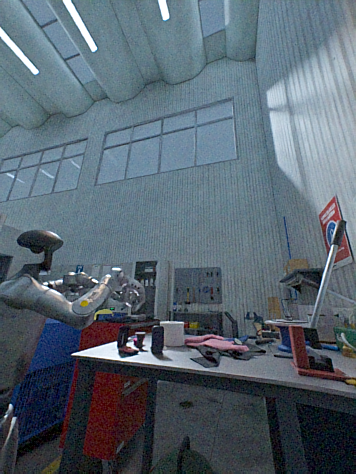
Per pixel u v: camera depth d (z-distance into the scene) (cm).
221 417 201.0
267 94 384.2
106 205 514.4
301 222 231.7
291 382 52.5
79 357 72.4
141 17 485.0
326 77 152.8
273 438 97.2
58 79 592.1
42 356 165.2
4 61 595.1
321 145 165.3
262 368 62.6
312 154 183.0
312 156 183.3
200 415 203.1
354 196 124.0
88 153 608.0
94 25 477.6
